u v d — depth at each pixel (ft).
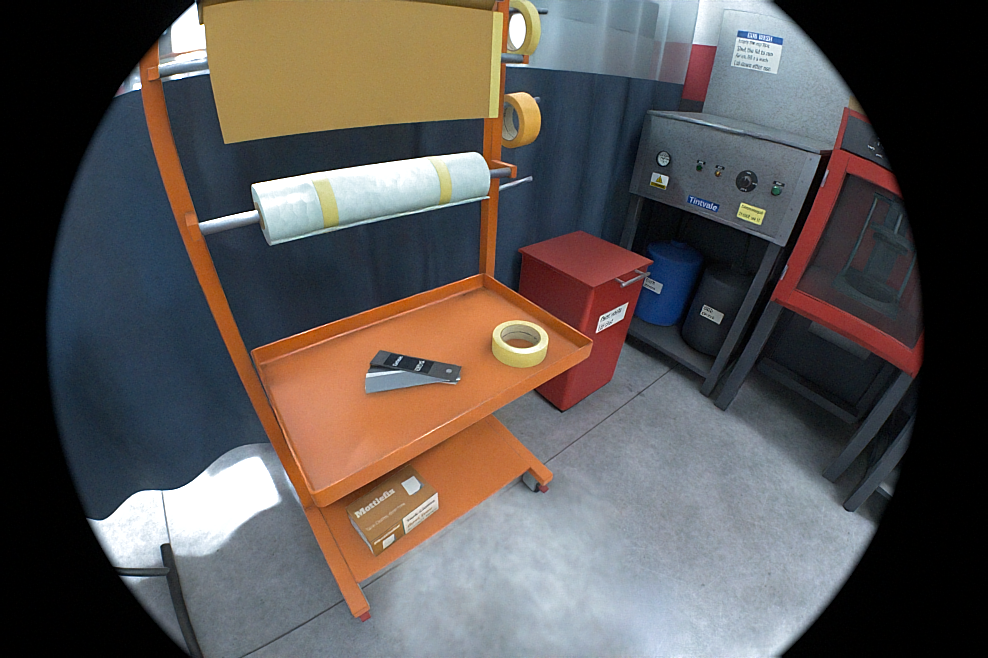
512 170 2.555
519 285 4.566
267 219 1.663
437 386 2.240
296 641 2.677
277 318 3.135
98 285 2.186
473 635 2.824
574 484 3.997
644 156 4.628
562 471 4.123
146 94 1.343
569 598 3.075
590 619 2.934
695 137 4.054
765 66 4.263
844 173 2.951
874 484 3.285
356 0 1.470
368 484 3.483
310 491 1.537
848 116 2.746
